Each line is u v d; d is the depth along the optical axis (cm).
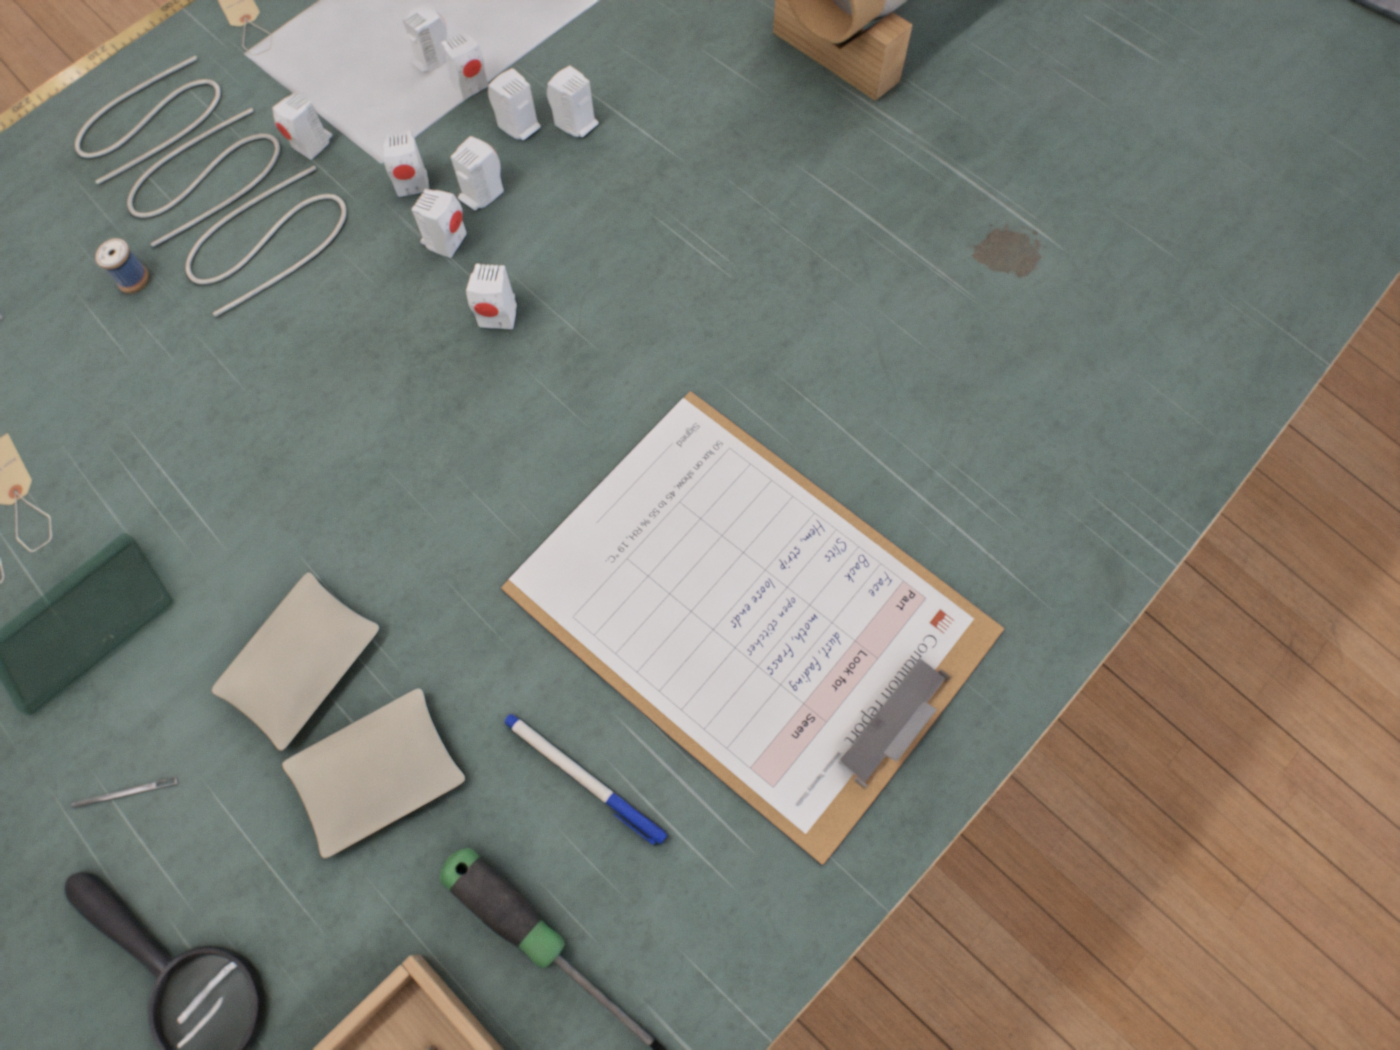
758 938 68.9
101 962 68.1
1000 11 104.0
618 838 71.8
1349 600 170.4
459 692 76.1
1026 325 88.3
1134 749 161.2
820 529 80.6
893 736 73.2
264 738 74.7
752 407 85.3
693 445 83.6
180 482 83.3
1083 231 92.3
